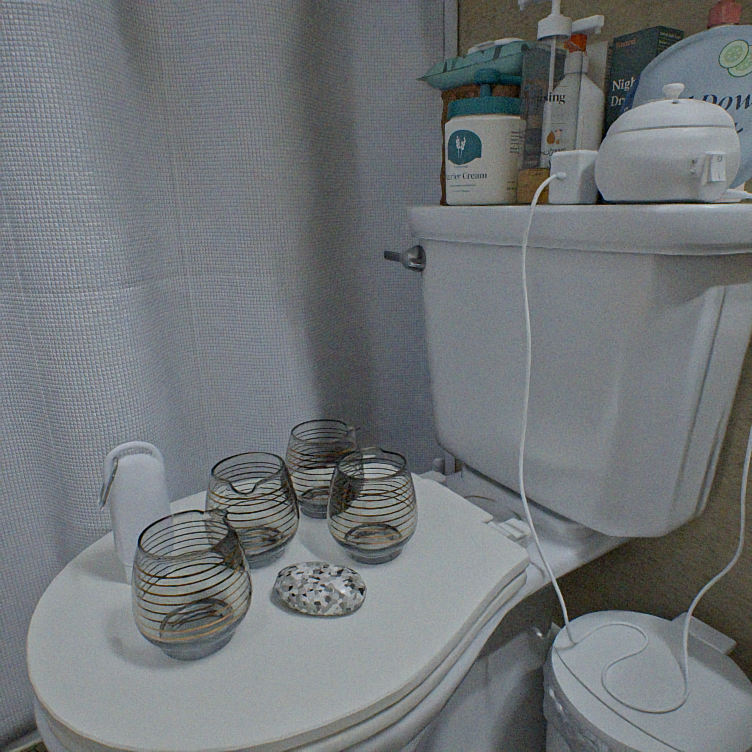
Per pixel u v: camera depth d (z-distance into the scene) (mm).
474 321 680
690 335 510
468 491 762
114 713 387
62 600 499
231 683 411
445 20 895
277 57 765
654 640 626
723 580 689
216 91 764
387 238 984
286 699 396
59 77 625
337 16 872
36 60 614
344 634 456
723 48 523
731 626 690
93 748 373
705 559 703
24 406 730
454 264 690
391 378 1052
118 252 695
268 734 370
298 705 391
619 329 526
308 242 848
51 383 701
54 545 792
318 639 451
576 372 573
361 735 398
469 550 563
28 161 635
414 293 1014
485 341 671
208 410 884
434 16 897
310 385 884
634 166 466
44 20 609
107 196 677
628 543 794
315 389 894
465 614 475
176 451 845
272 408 869
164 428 794
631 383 533
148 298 756
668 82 561
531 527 600
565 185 551
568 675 584
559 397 598
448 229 666
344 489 520
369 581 520
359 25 893
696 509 622
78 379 695
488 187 631
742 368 582
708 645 621
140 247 736
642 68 593
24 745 853
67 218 654
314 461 592
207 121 780
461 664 480
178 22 757
